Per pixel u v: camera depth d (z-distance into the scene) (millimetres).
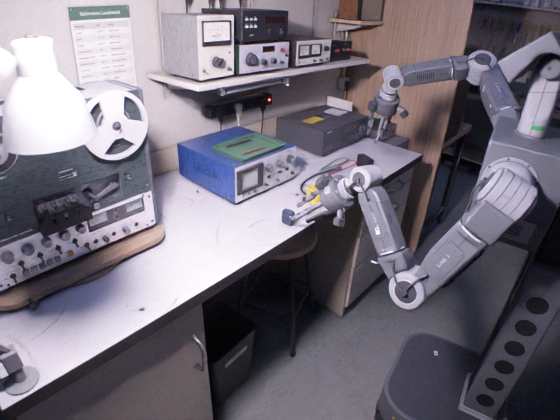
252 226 1254
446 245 859
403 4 1989
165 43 1260
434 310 2037
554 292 935
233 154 1392
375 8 1981
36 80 531
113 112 908
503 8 3467
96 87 963
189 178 1508
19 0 991
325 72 2216
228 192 1360
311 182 1563
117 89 946
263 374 1654
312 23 1975
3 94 1051
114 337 825
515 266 2403
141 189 1070
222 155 1390
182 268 1050
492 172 801
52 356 766
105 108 889
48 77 541
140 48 1328
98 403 864
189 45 1182
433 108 2081
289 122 1863
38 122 530
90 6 1141
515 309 1015
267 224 1268
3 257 823
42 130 535
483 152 3841
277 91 1962
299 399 1551
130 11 1249
